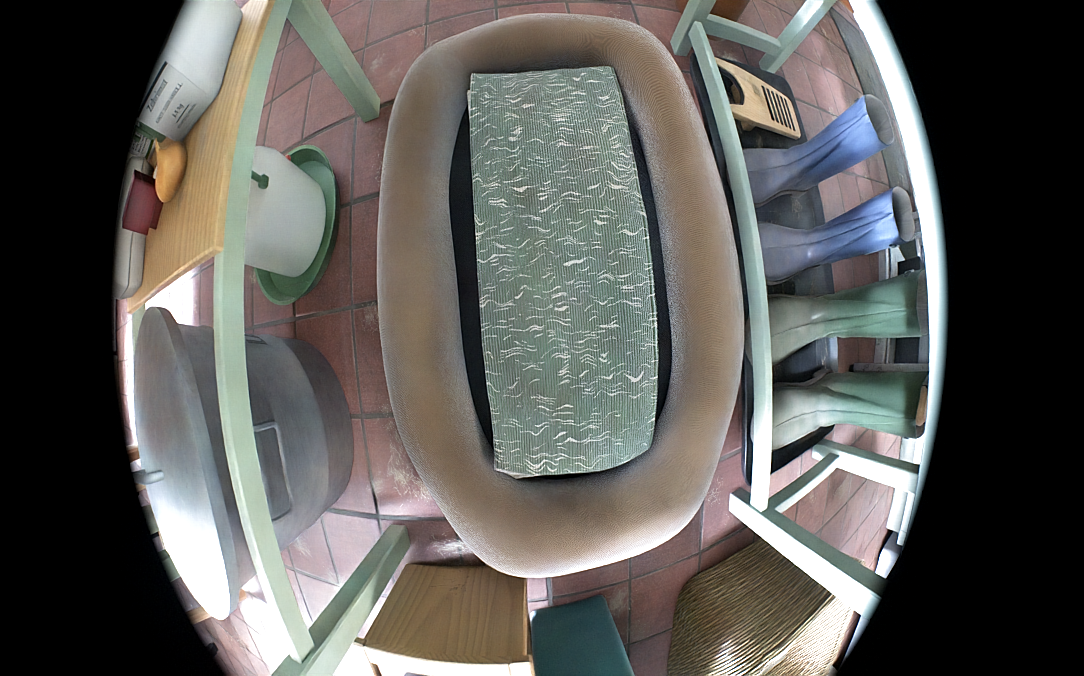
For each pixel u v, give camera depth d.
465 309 0.529
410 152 0.412
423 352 0.389
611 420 0.433
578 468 0.423
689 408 0.415
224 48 0.174
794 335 0.476
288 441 0.333
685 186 0.420
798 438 0.474
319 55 0.363
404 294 0.391
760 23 0.596
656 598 0.512
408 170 0.411
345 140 0.568
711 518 0.522
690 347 0.426
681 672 0.403
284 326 0.545
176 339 0.173
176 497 0.136
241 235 0.217
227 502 0.188
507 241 0.451
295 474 0.334
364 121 0.563
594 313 0.446
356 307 0.549
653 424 0.435
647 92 0.439
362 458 0.531
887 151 0.579
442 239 0.443
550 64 0.526
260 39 0.201
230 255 0.201
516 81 0.471
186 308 0.548
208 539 0.145
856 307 0.344
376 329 0.545
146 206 0.139
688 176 0.416
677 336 0.459
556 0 0.589
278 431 0.290
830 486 0.517
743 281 0.544
